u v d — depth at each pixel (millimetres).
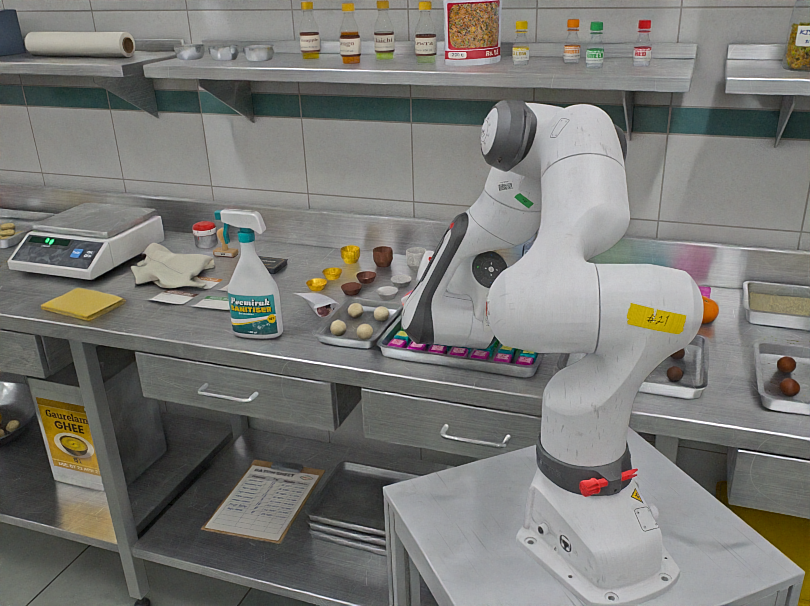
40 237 2011
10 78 2272
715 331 1594
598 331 912
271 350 1574
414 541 1080
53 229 2013
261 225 1532
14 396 2636
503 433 1442
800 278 1728
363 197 2039
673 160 1739
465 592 985
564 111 1050
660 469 1203
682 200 1767
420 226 1992
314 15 1884
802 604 1510
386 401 1504
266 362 1564
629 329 901
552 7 1695
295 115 2009
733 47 1596
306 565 1919
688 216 1777
